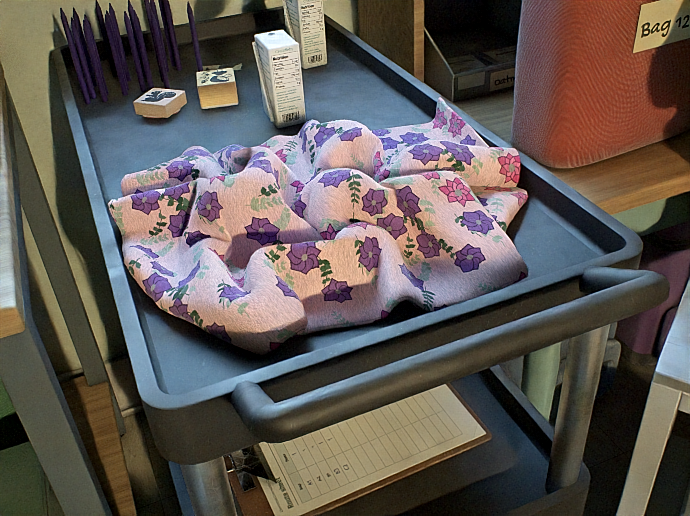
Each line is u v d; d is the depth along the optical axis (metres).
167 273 0.641
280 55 0.865
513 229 0.703
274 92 0.888
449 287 0.621
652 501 1.151
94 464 1.327
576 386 0.713
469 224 0.645
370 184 0.655
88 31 0.966
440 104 0.867
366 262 0.624
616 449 1.506
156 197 0.708
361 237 0.622
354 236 0.617
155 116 0.956
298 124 0.926
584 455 1.498
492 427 0.911
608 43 0.877
